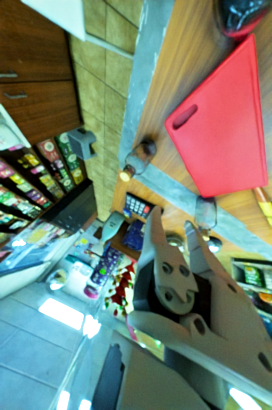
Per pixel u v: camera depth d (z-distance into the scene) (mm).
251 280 1640
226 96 96
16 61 533
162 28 93
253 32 79
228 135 116
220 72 88
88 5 554
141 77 123
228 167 141
